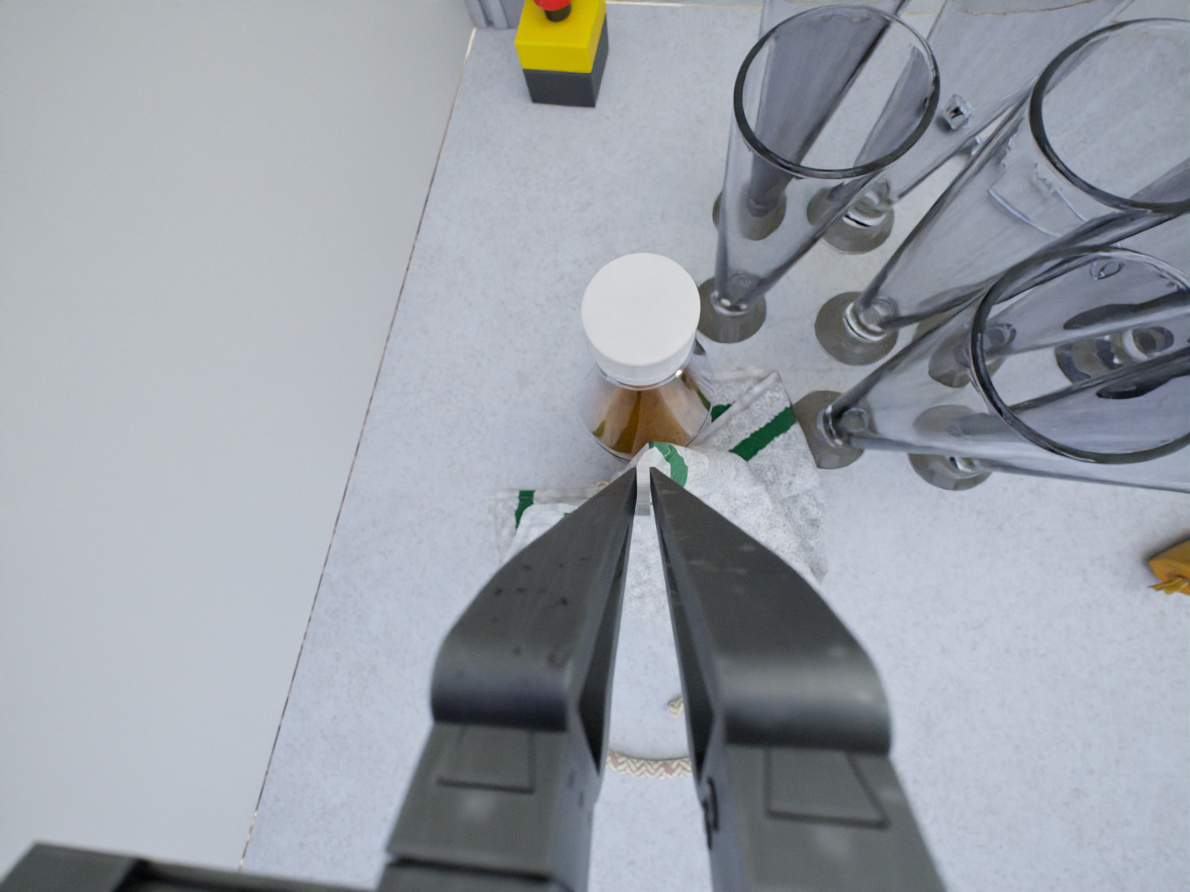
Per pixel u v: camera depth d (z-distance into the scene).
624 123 0.364
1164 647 0.265
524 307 0.353
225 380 0.238
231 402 0.244
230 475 0.252
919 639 0.283
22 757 0.185
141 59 0.177
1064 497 0.283
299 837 0.319
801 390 0.314
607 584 0.073
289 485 0.295
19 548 0.171
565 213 0.359
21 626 0.176
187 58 0.192
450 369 0.354
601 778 0.076
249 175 0.228
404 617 0.331
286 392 0.278
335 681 0.331
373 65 0.293
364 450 0.354
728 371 0.315
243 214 0.229
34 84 0.151
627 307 0.105
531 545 0.074
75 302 0.172
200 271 0.215
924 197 0.322
